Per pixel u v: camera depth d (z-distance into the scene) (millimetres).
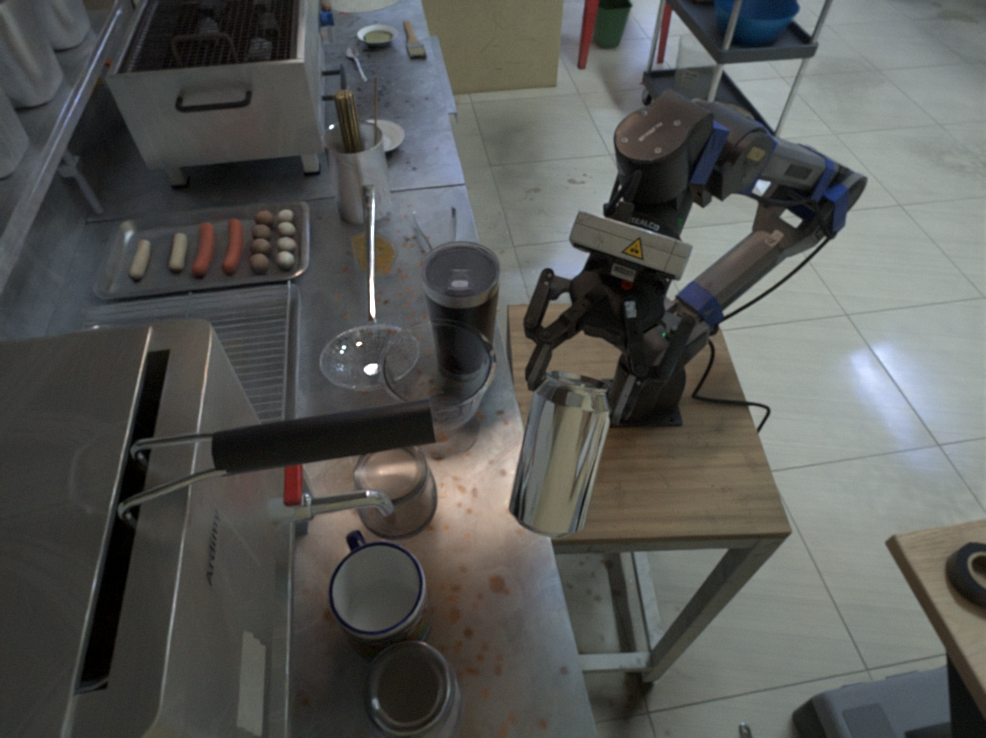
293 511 490
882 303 2080
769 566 1527
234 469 315
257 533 448
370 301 850
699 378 897
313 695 578
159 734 273
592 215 481
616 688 1358
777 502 777
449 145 1136
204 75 906
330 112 1207
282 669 471
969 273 2171
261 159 1110
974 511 1616
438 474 721
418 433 319
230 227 957
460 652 601
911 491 1652
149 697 273
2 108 543
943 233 2305
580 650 1406
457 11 2630
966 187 2480
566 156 2604
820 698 1200
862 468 1695
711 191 569
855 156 2613
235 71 909
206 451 368
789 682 1365
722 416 857
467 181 2495
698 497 781
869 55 3170
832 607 1465
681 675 1374
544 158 2595
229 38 898
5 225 499
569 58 3137
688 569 1522
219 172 1085
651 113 504
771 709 1332
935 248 2253
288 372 809
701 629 1056
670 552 1549
